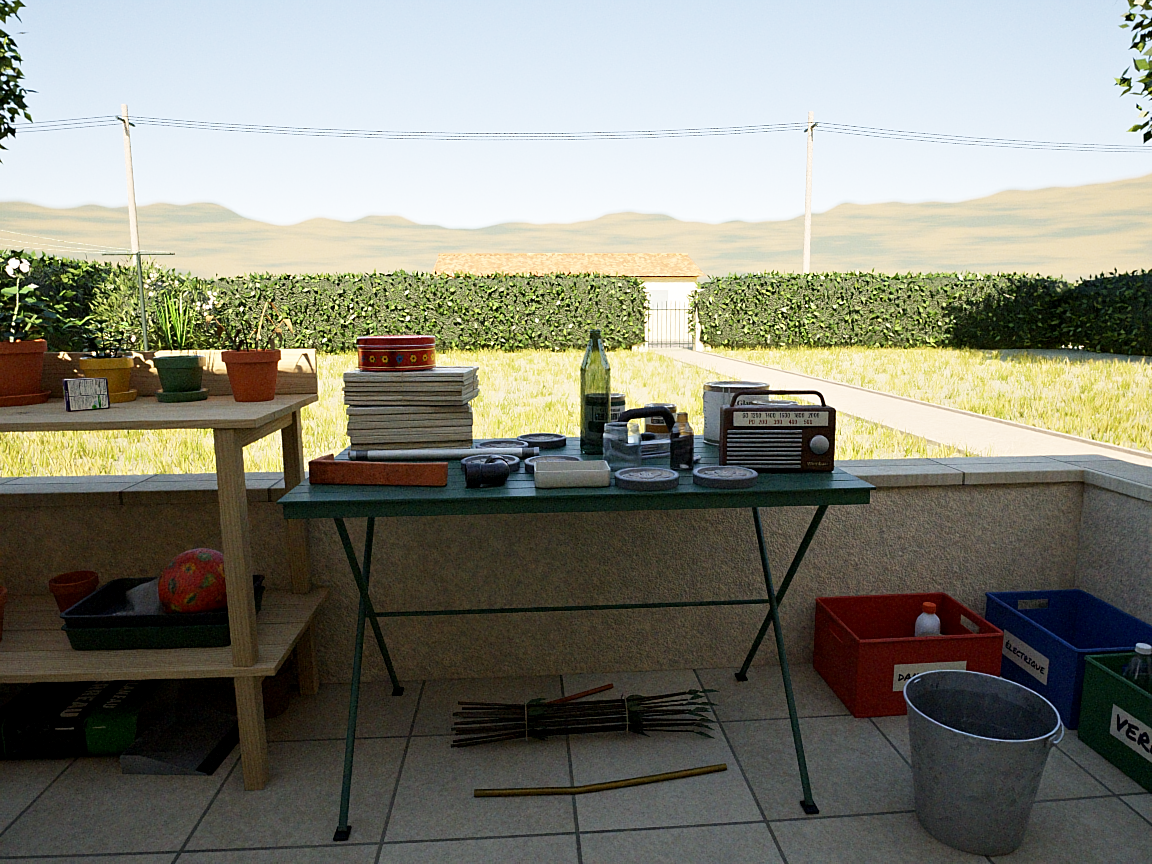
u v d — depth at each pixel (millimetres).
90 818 1602
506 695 2136
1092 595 2248
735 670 2276
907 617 2286
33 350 1833
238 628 1644
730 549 2237
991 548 2302
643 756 1837
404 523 2149
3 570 2081
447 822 1598
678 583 2240
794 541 2249
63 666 1655
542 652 2240
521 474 1629
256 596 1912
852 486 1499
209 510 2101
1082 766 1767
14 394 1825
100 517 2080
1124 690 1732
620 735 1930
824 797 1672
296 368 2032
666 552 2223
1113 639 2153
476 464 1506
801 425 1610
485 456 1738
